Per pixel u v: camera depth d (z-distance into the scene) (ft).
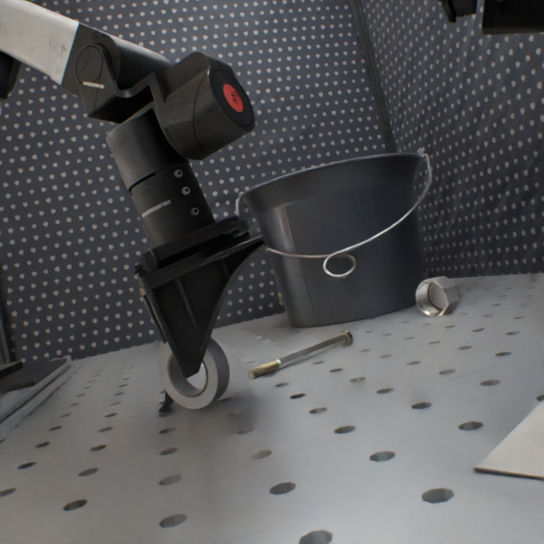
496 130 2.831
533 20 0.947
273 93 3.840
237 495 0.744
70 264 3.414
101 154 3.510
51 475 1.000
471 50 2.882
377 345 1.706
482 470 0.648
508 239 2.925
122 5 3.609
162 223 1.309
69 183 3.446
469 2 0.809
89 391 1.969
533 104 2.517
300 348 1.986
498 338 1.402
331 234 2.416
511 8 0.960
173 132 1.239
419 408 1.000
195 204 1.335
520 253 2.848
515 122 2.671
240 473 0.829
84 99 1.317
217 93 1.192
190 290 1.287
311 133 3.892
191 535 0.644
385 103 3.990
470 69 2.929
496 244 3.041
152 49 3.642
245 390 1.448
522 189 2.729
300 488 0.725
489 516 0.541
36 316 3.338
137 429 1.245
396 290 2.465
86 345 3.404
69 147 3.460
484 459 0.674
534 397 0.876
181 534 0.651
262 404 1.252
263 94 3.821
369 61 3.982
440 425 0.852
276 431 1.016
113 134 1.315
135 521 0.716
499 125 2.798
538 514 0.520
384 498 0.640
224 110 1.191
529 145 2.608
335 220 2.405
